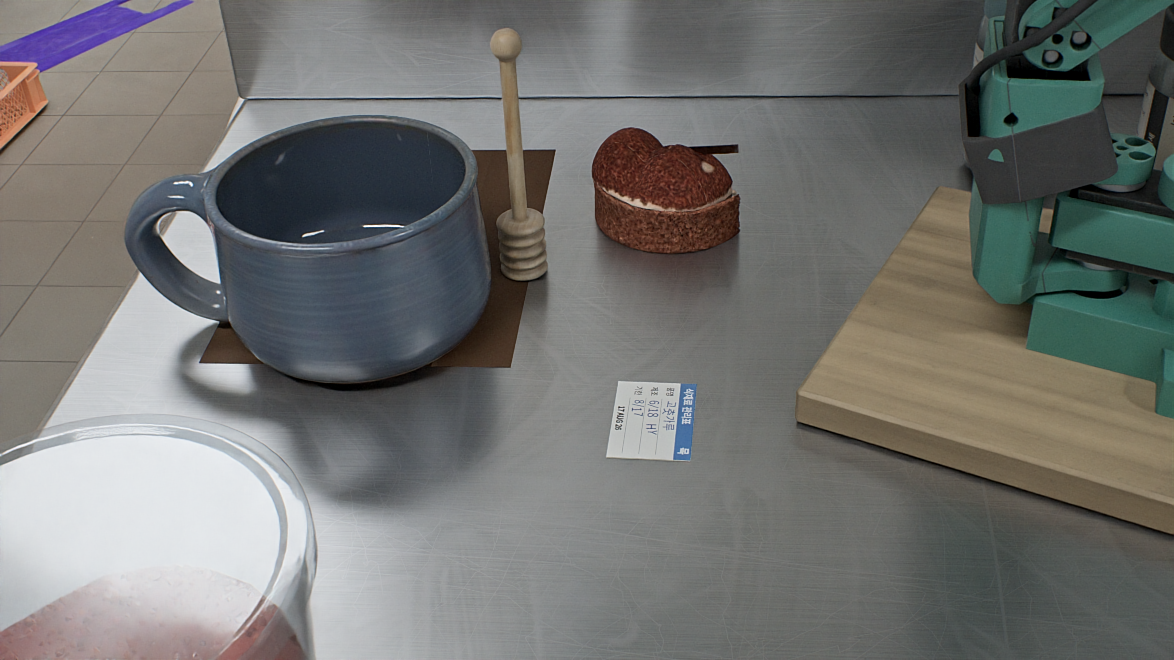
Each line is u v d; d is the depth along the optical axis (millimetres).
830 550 446
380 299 497
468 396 521
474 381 529
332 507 474
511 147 551
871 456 483
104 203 2406
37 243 2306
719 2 684
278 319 504
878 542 448
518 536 458
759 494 469
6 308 2149
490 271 548
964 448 466
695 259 591
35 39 3007
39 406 1941
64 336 2079
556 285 580
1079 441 461
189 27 3031
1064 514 455
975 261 480
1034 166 448
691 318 556
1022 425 469
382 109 723
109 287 2185
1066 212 472
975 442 463
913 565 439
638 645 418
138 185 2454
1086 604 422
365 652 420
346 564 452
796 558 444
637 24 695
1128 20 415
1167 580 429
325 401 523
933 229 573
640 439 495
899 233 600
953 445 468
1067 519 453
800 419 496
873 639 415
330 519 469
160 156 2540
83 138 2615
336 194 580
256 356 527
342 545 459
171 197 524
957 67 694
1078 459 453
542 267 585
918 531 451
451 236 506
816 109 700
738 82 709
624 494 473
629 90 717
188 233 629
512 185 562
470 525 464
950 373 494
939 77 698
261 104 735
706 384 520
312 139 563
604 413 509
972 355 502
